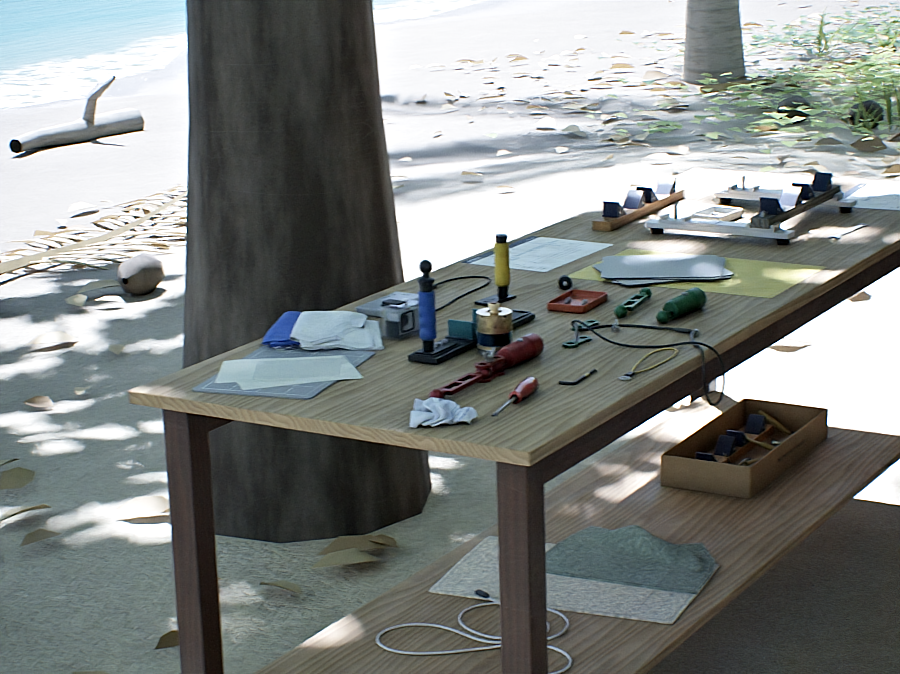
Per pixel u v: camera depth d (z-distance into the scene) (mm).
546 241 4504
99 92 13363
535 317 3847
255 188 4892
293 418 3275
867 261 4256
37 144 13154
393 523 5167
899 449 4856
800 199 4528
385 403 3325
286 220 4901
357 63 4919
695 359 3546
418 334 3751
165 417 3482
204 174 4976
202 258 5033
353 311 3938
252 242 4925
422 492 5278
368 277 5021
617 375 3442
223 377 3496
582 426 3196
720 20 13575
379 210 5026
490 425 3189
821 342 6665
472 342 3634
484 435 3140
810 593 4580
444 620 3927
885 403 5980
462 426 3189
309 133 4870
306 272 4935
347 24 4878
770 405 5017
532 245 4469
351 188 4951
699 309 3867
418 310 3544
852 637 4335
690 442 4773
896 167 9534
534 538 3166
